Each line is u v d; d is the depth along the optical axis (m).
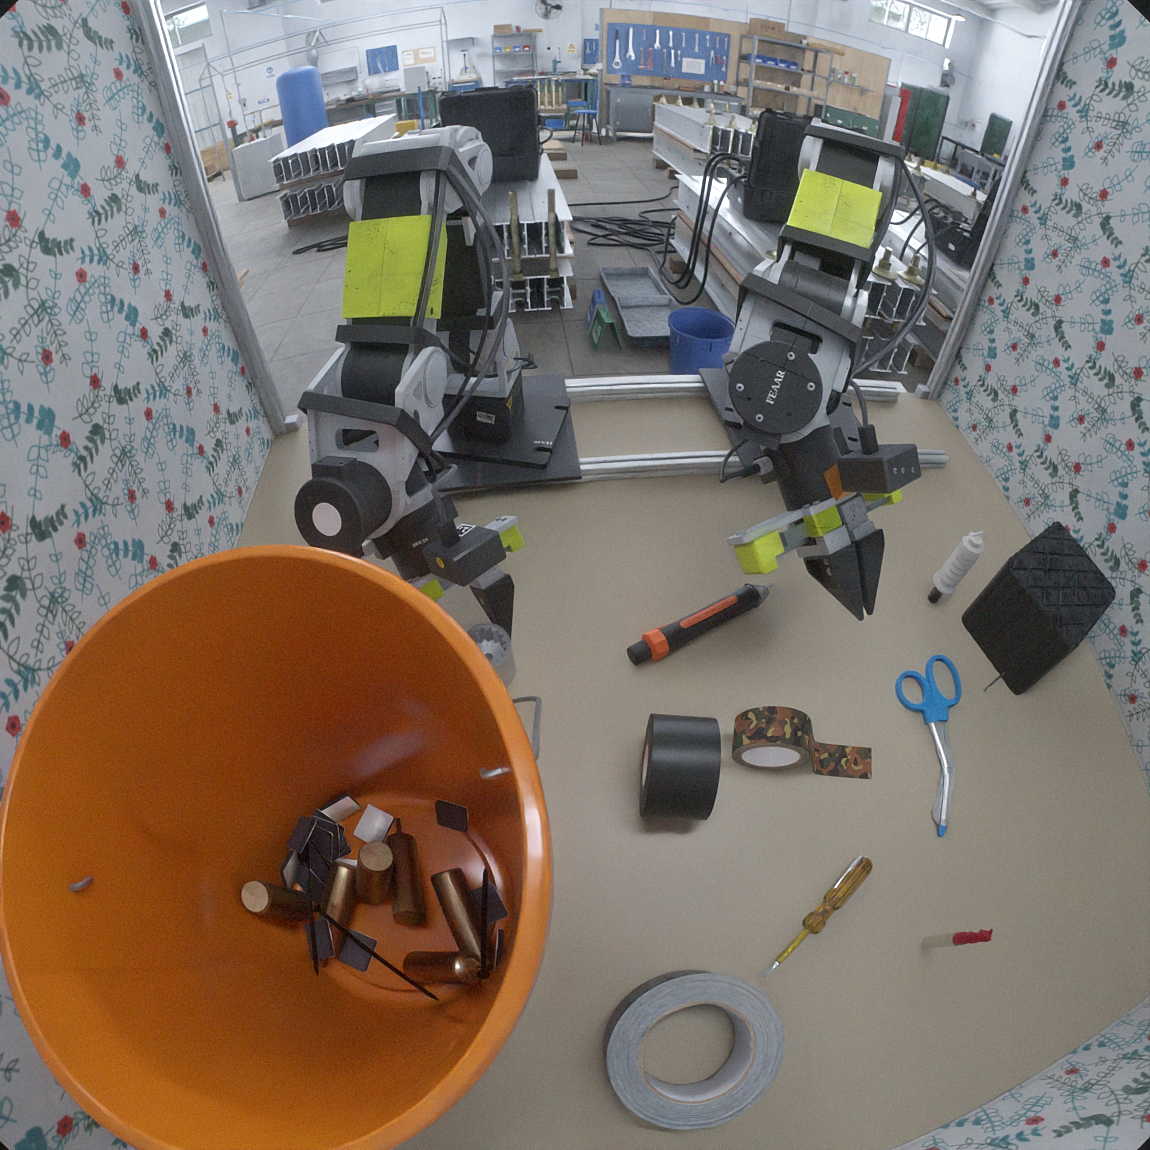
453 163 0.308
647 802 0.375
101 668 0.211
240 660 0.275
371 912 0.368
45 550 0.275
